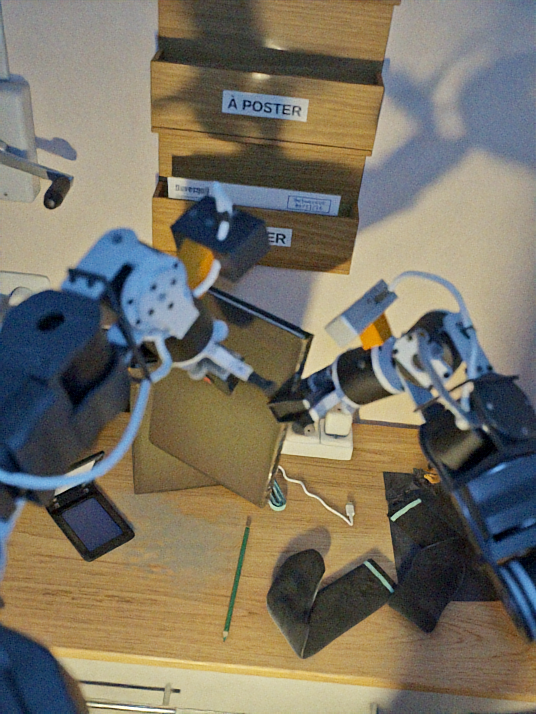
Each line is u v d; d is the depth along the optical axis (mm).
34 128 925
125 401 482
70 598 892
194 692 910
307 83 816
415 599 911
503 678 863
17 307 450
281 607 883
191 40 842
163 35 840
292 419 727
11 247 1037
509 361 1121
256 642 869
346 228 927
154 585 918
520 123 891
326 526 1019
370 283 1045
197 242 552
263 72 812
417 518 1035
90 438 461
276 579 923
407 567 975
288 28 828
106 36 851
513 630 916
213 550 968
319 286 1053
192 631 873
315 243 942
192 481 1040
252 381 566
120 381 470
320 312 1081
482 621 922
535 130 895
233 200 915
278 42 838
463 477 578
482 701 888
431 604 914
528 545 542
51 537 960
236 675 879
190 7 819
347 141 855
